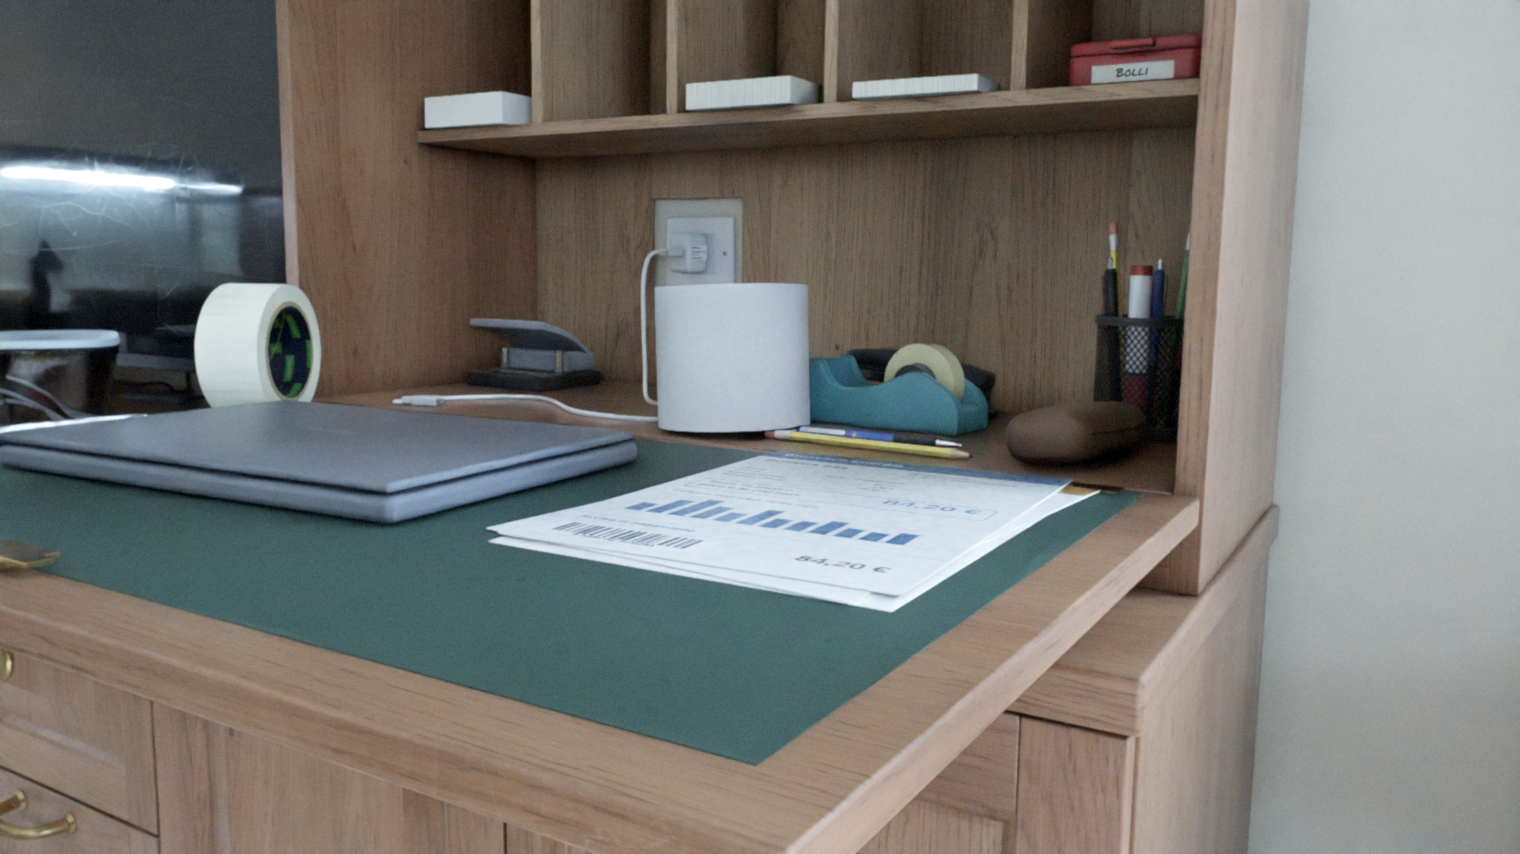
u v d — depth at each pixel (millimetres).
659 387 917
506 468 652
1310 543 975
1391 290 925
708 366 877
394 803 851
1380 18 909
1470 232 893
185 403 1536
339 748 338
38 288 1487
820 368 984
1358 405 946
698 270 1235
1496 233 884
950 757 346
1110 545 559
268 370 918
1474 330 898
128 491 650
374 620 422
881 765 306
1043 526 596
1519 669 907
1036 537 571
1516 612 904
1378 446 941
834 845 280
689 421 887
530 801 300
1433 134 899
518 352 1277
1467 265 896
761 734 324
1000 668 384
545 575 487
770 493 658
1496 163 880
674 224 1266
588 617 429
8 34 1461
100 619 420
